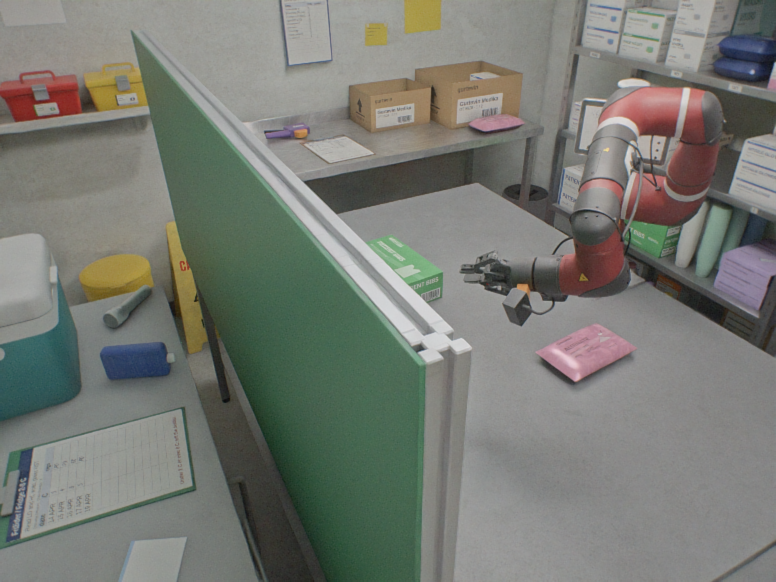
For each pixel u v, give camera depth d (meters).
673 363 1.548
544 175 3.656
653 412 1.397
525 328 1.690
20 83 2.212
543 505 1.182
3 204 2.470
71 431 1.163
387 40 2.884
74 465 1.084
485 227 2.244
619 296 1.824
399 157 2.513
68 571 0.911
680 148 1.364
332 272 0.540
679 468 1.255
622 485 1.220
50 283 1.206
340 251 0.557
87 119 2.279
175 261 2.666
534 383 1.491
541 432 1.349
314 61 2.742
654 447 1.305
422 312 0.468
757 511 1.162
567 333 1.667
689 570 1.060
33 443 1.137
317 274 0.587
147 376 1.293
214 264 1.351
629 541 1.111
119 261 2.665
